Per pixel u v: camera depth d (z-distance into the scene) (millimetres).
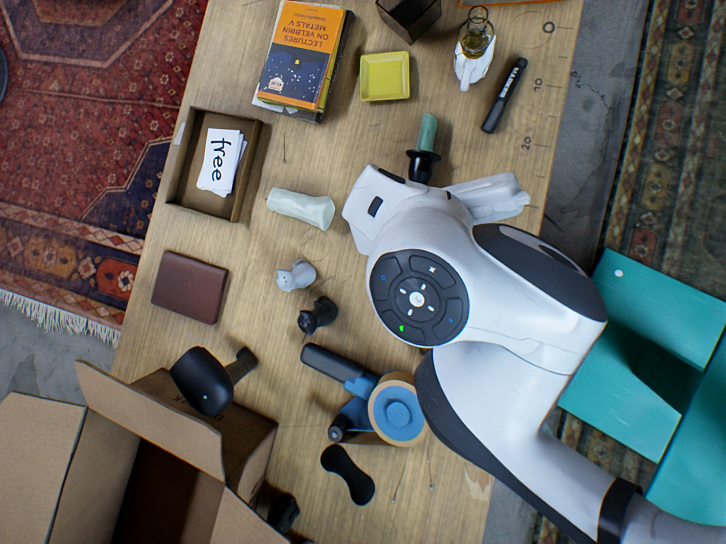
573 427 1285
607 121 1385
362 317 802
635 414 1238
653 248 1296
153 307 930
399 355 774
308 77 844
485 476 708
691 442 753
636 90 1371
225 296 887
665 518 312
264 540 576
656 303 1263
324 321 774
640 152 1343
